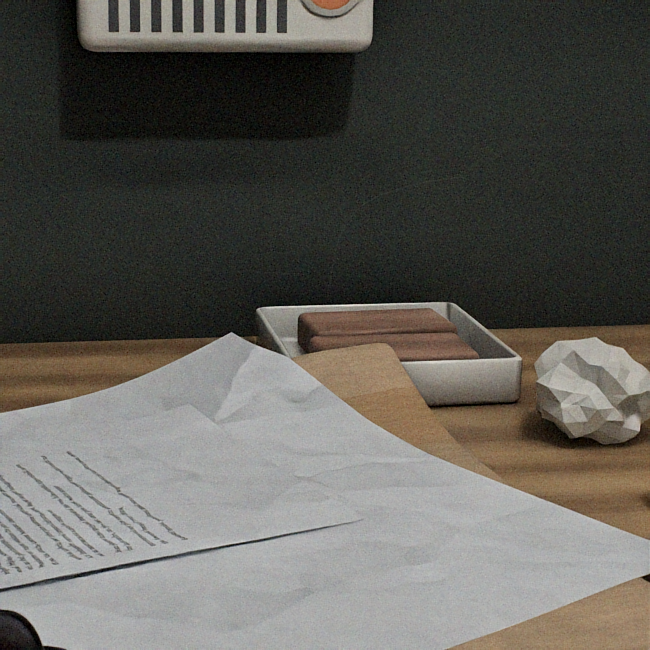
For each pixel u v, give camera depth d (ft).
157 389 2.214
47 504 1.788
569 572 1.604
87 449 1.995
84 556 1.629
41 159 2.563
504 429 2.153
